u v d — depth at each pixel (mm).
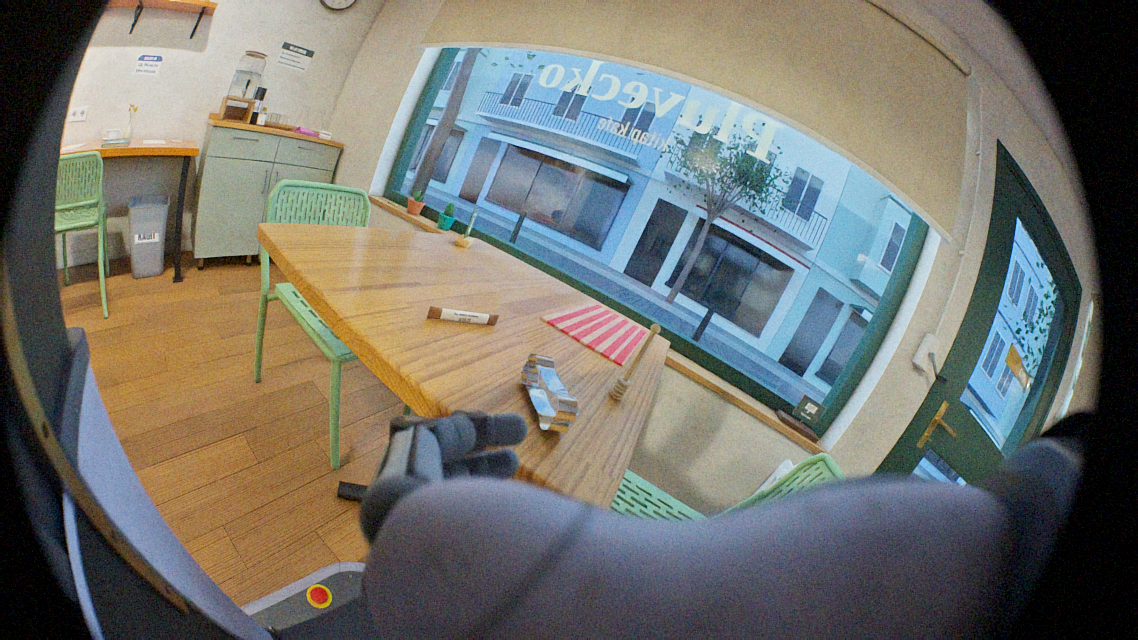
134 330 633
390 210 1549
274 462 724
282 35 1038
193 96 789
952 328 586
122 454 65
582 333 581
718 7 723
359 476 862
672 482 1172
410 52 1376
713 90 825
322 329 734
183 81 663
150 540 59
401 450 60
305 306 827
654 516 639
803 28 606
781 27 646
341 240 514
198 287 1103
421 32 1324
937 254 590
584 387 405
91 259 540
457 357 345
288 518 610
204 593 98
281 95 1333
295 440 837
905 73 444
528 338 473
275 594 306
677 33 823
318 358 1229
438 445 73
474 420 94
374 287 407
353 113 1641
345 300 343
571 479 248
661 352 707
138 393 505
